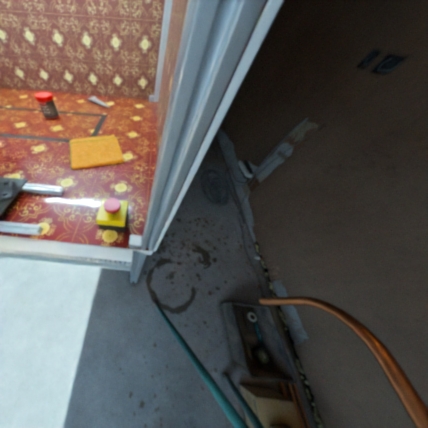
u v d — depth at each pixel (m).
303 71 1.064
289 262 0.963
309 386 0.770
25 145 0.585
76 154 0.548
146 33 0.705
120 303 0.987
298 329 0.859
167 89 0.420
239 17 0.062
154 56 0.767
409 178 0.567
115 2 0.639
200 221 1.400
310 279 0.835
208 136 0.106
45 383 0.767
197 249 1.233
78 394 0.749
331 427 0.671
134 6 0.643
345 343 0.667
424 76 0.567
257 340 0.897
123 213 0.345
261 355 0.830
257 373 0.754
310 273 0.839
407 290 0.536
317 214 0.848
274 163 1.198
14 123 0.687
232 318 0.879
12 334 0.875
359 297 0.646
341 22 0.872
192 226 1.364
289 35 1.237
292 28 1.217
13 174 0.485
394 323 0.552
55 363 0.811
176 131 0.105
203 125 0.100
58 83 0.905
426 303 0.498
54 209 0.409
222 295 1.039
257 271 1.146
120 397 0.749
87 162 0.522
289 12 1.273
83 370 0.799
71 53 0.787
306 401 0.765
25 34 0.744
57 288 1.025
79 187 0.462
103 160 0.532
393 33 0.662
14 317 0.922
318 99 0.935
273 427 0.623
